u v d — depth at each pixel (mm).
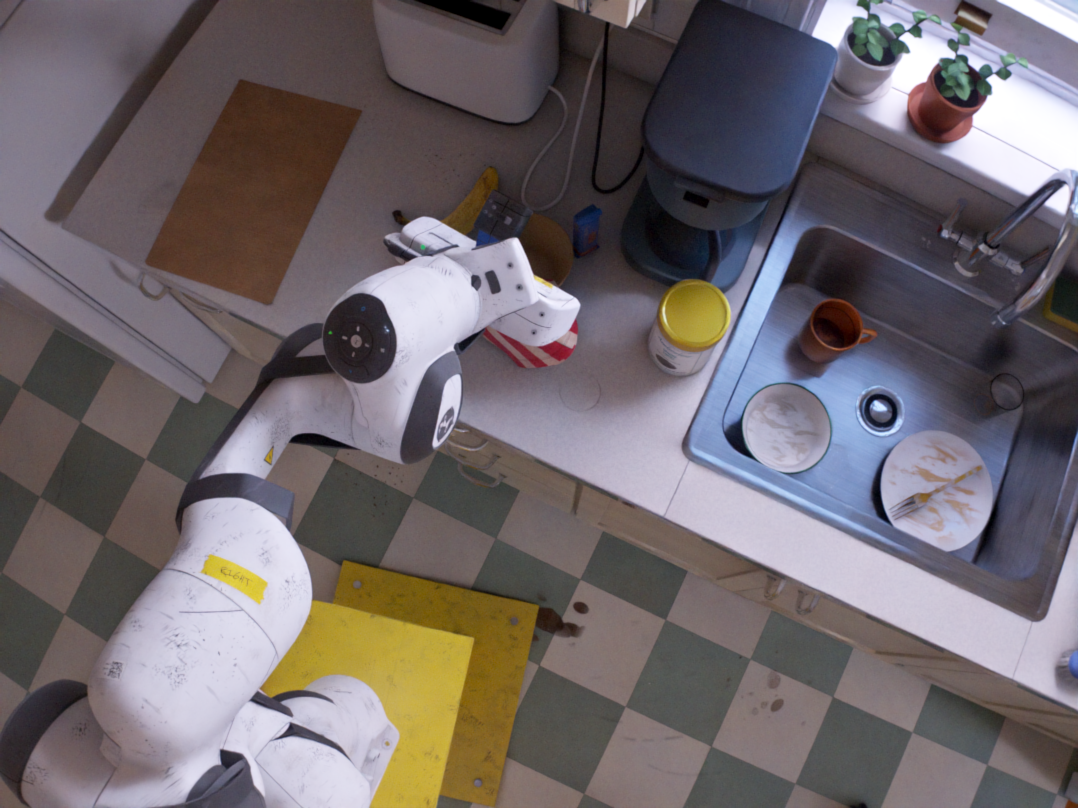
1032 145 1071
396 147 1286
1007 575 1185
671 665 1972
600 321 1217
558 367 1200
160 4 1304
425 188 1269
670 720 1942
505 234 812
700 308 1077
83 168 1322
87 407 2127
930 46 1122
